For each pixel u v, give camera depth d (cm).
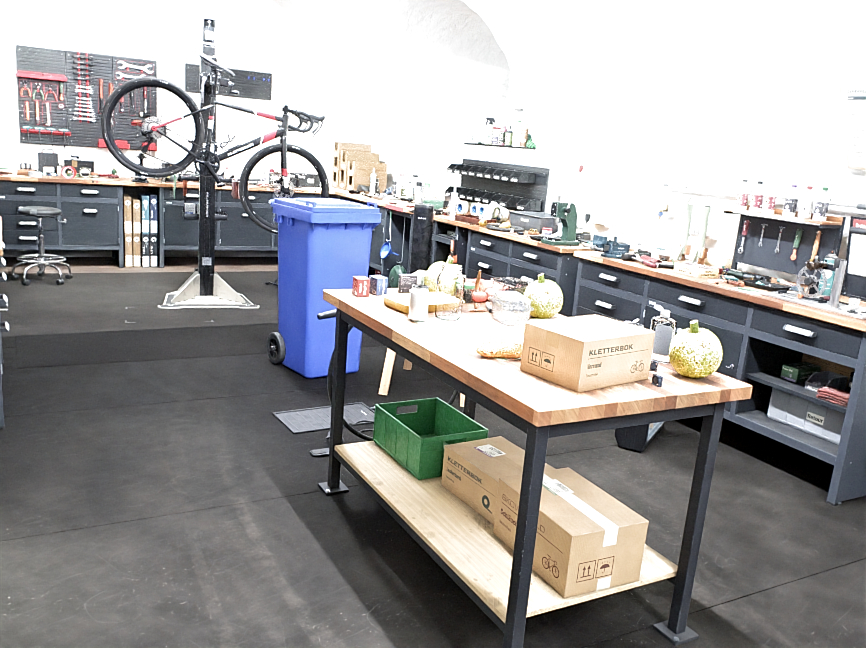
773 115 419.5
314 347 457.8
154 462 333.6
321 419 398.8
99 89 766.9
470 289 311.7
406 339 243.2
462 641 230.3
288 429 382.7
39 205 708.7
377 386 460.2
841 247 412.0
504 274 567.1
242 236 806.1
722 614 255.2
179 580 249.3
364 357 518.5
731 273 427.0
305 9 801.0
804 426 373.4
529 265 539.3
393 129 843.5
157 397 412.0
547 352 207.4
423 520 258.4
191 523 285.3
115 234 746.1
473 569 231.0
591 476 356.3
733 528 316.5
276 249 827.1
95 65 760.1
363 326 283.5
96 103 768.6
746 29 400.0
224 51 817.3
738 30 404.4
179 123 813.3
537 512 198.3
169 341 516.8
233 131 842.0
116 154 547.1
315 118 569.7
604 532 220.1
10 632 218.0
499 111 733.6
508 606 206.1
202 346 511.5
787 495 353.1
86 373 440.9
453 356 225.0
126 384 428.1
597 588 224.7
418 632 232.8
